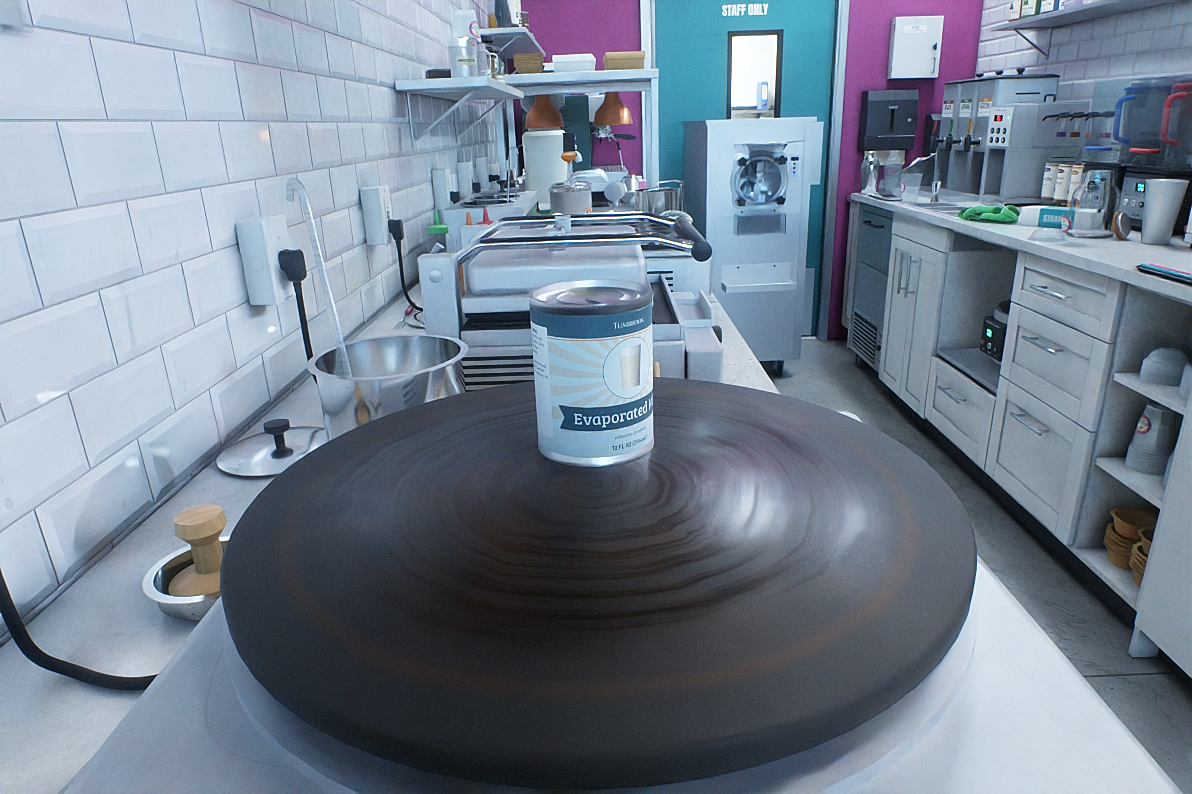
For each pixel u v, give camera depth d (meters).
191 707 0.329
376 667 0.291
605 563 0.355
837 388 3.744
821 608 0.316
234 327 0.981
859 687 0.271
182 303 0.859
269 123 1.105
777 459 0.456
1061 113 2.843
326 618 0.322
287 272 1.028
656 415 0.532
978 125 3.267
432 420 0.539
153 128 0.814
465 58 1.792
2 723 0.497
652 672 0.283
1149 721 1.629
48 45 0.653
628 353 0.438
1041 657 0.339
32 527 0.622
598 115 2.779
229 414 0.960
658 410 0.542
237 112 1.002
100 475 0.710
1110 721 0.302
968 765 0.284
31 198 0.630
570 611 0.321
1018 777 0.278
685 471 0.445
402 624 0.316
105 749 0.308
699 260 0.972
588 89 2.760
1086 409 1.988
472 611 0.323
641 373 0.450
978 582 0.396
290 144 1.173
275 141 1.119
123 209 0.757
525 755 0.249
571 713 0.265
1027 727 0.300
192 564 0.658
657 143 2.668
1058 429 2.119
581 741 0.252
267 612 0.327
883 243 3.500
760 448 0.473
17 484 0.607
